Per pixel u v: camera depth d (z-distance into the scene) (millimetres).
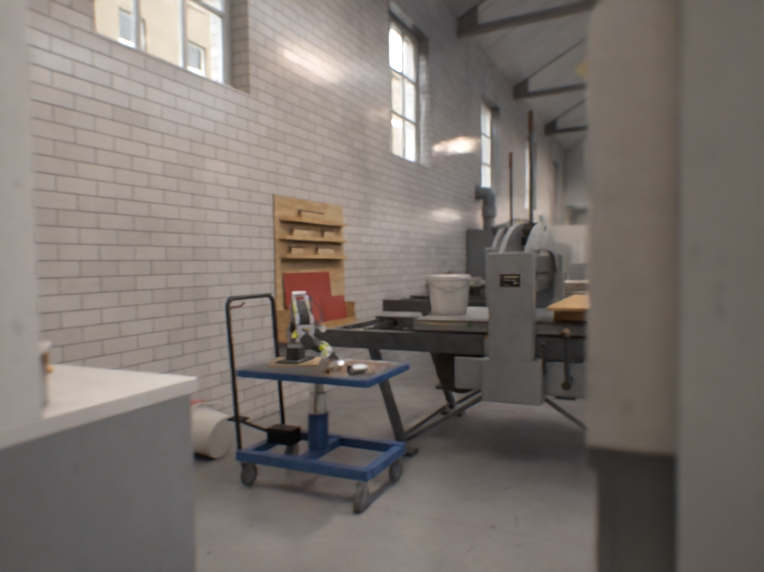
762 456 632
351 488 2982
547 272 3549
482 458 3407
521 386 3083
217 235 3936
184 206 3658
